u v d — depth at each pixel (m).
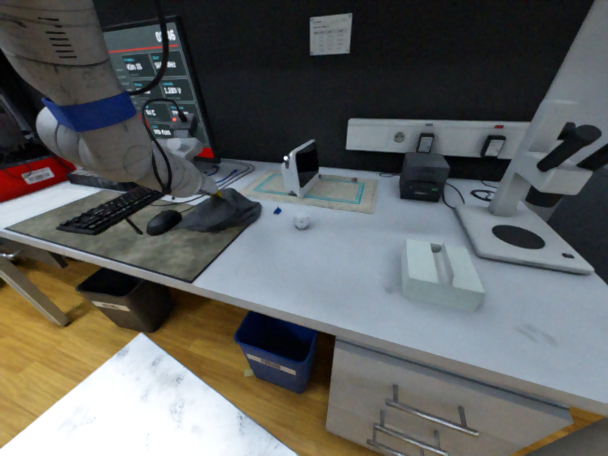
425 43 0.728
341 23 0.765
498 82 0.723
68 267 1.604
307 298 0.428
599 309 0.395
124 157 0.246
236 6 0.836
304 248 0.555
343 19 0.757
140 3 0.936
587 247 0.680
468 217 0.618
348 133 0.894
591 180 0.704
